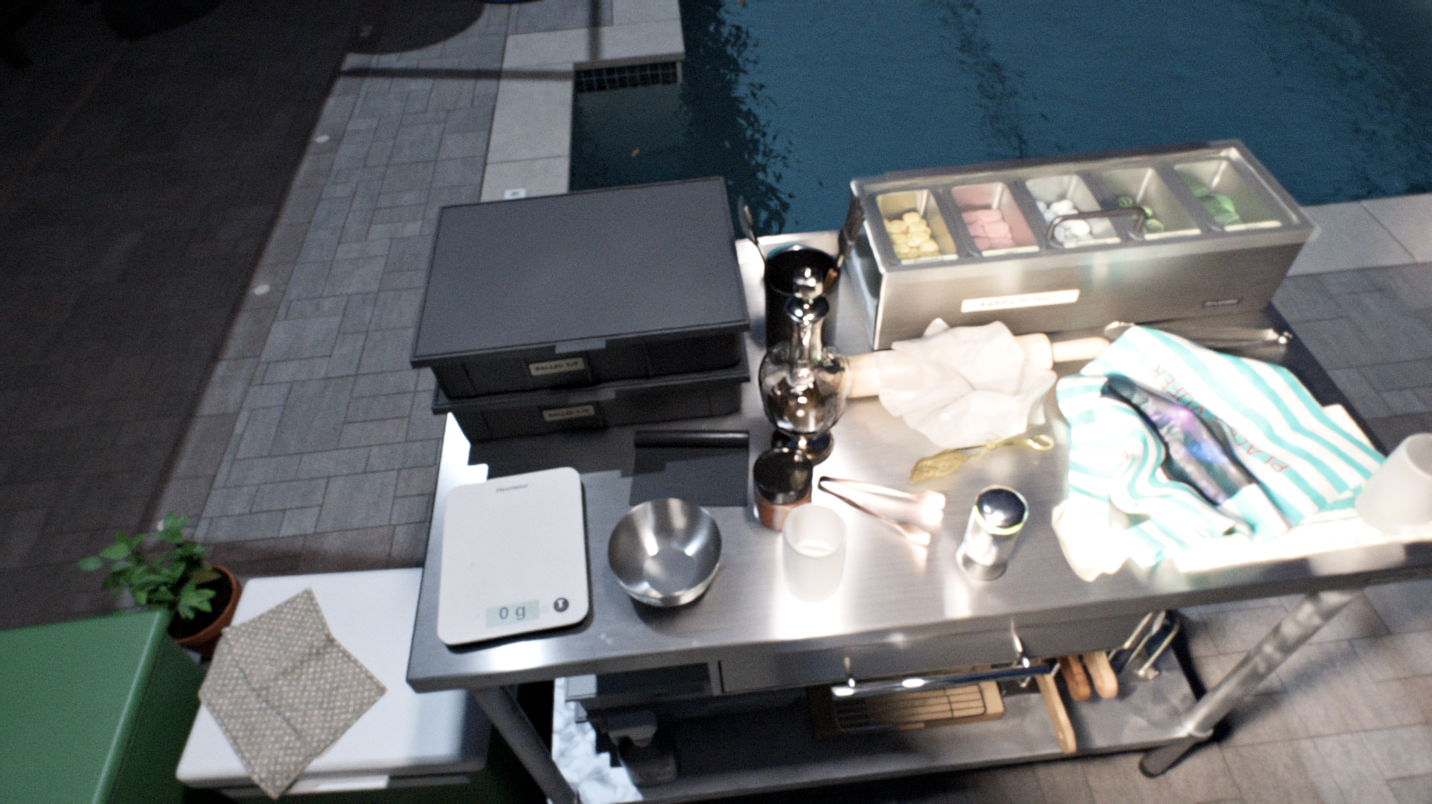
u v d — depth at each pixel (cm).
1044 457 106.6
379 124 344.3
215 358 257.9
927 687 98.1
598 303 103.5
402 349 256.4
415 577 157.9
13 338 268.5
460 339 100.5
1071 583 95.0
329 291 276.1
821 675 104.1
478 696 104.5
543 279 107.0
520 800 162.6
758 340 123.0
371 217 302.2
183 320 270.2
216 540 213.7
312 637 150.4
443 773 140.4
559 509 102.9
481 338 100.5
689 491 105.6
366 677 144.9
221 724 140.7
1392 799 160.9
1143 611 95.9
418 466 226.2
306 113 353.2
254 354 258.1
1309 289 253.7
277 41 399.0
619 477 107.9
